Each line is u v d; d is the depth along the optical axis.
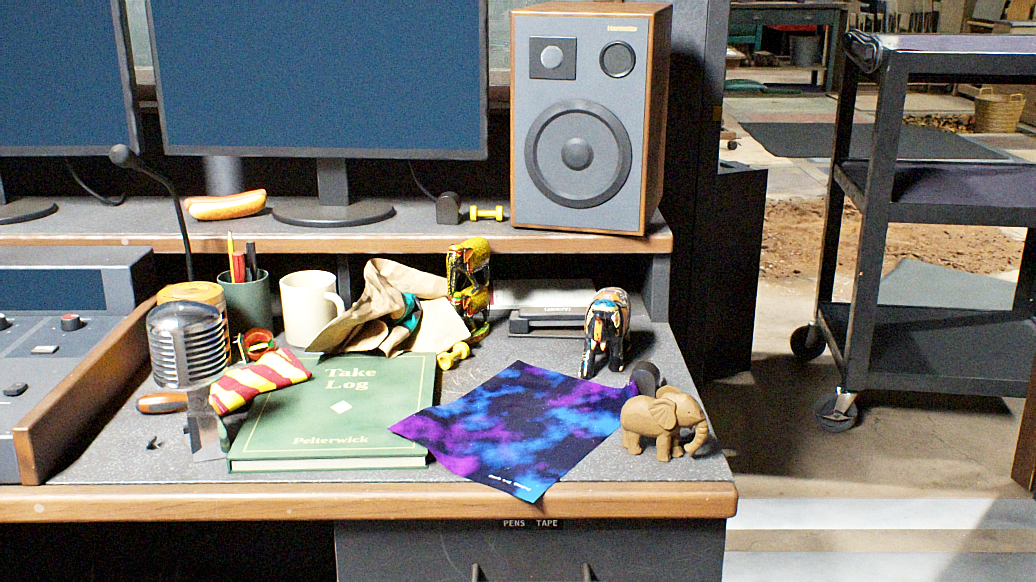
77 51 1.469
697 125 1.731
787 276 4.012
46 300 1.373
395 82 1.472
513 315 1.468
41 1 1.442
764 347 3.309
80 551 2.020
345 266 1.535
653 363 1.262
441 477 1.080
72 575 2.039
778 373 3.109
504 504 1.053
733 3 8.770
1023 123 7.459
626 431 1.138
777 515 2.327
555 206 1.468
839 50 9.002
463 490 1.055
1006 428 2.763
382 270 1.423
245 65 1.476
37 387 1.159
